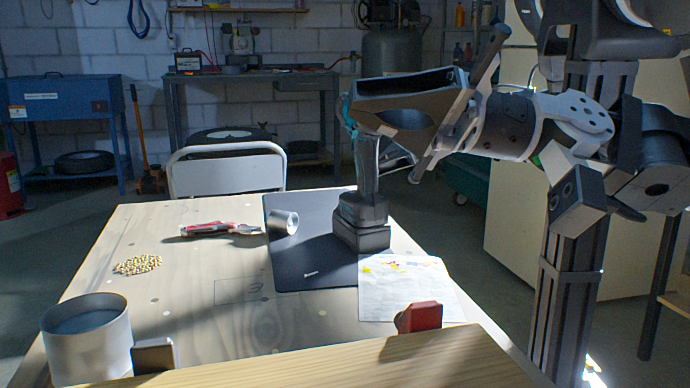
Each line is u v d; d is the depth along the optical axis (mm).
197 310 683
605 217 645
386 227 861
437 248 2644
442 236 2806
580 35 557
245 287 746
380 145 3976
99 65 3753
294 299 710
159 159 4068
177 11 3708
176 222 1018
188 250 880
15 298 2159
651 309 1652
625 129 407
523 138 388
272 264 816
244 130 2443
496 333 624
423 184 3826
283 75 3507
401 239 922
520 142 390
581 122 386
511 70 2158
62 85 3279
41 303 2116
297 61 4107
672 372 1651
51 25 3599
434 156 438
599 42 531
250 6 3891
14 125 3733
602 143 391
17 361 1732
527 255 2149
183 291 735
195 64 3579
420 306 509
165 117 3982
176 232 964
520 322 1946
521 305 2070
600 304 2075
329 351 478
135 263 823
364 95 388
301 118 4260
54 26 3605
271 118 4196
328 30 4094
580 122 385
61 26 3616
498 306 2063
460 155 3017
